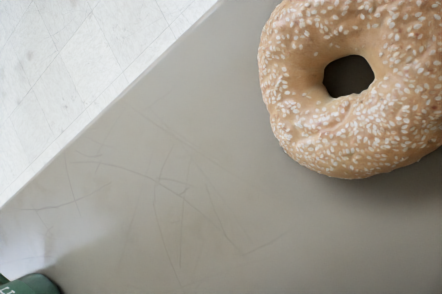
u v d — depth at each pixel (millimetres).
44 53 1854
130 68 1545
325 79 181
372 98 148
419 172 165
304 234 201
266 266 218
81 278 327
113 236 292
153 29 1442
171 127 240
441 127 138
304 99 167
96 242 306
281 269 212
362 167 155
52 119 1912
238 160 216
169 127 241
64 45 1757
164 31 1414
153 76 241
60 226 332
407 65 136
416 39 133
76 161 303
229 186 223
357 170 156
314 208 195
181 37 225
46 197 337
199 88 223
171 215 254
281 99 171
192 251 248
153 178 257
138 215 272
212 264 241
